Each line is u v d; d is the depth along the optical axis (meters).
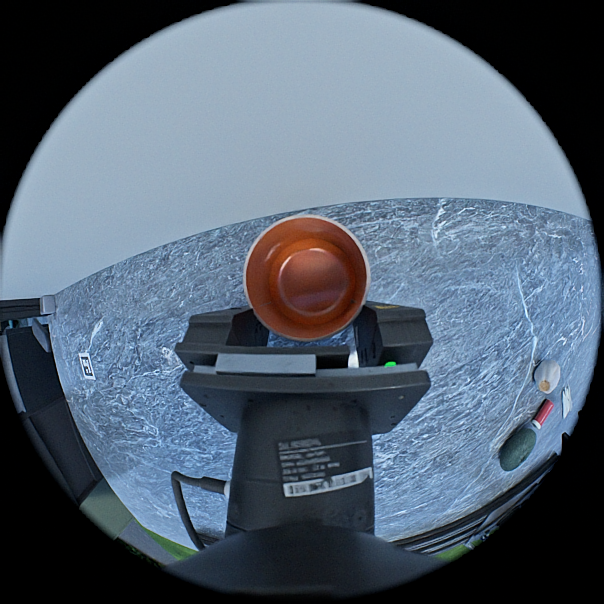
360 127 0.093
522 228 0.183
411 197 0.201
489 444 0.197
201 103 0.061
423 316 0.098
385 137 0.102
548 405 0.162
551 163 0.068
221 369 0.085
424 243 0.204
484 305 0.197
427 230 0.203
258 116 0.079
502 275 0.192
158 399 0.248
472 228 0.195
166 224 0.181
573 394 0.161
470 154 0.105
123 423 0.264
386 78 0.055
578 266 0.159
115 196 0.105
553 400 0.175
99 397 0.270
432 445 0.209
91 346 0.265
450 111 0.067
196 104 0.061
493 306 0.195
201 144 0.090
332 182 0.162
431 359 0.208
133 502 0.294
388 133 0.098
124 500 0.302
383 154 0.122
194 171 0.113
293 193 0.176
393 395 0.078
